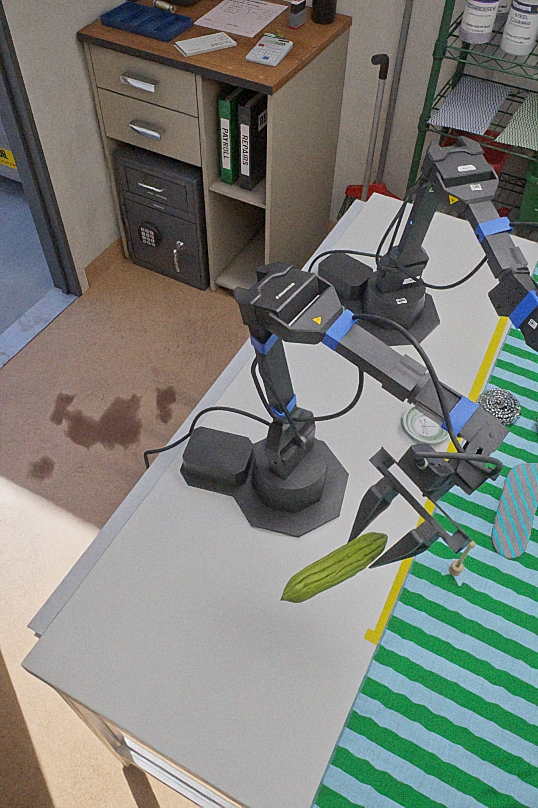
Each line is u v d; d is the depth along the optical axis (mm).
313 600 1034
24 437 2192
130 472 2115
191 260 2568
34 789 1555
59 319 2546
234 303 2626
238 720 922
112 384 2346
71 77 2133
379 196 1731
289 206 2339
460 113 1940
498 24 1988
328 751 900
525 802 867
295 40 2047
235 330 2531
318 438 1232
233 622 1009
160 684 950
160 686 948
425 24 2088
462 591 1047
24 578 1882
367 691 950
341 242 1605
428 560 1081
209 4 2208
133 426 2231
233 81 1905
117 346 2463
